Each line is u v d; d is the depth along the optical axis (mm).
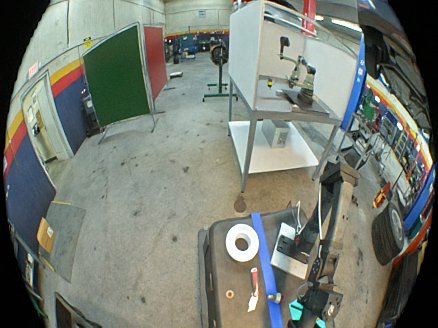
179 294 964
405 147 1632
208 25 9610
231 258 553
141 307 826
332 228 274
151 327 728
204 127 2504
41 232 562
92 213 1332
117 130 2591
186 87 3987
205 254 738
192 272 1099
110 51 1500
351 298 676
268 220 687
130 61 1749
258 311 422
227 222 685
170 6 7877
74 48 1332
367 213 1293
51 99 1056
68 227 1057
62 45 840
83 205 1378
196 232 1344
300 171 1867
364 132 3157
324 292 197
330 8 3208
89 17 1367
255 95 955
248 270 538
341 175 279
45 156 1820
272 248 594
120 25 3137
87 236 1120
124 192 1595
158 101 3390
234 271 538
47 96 929
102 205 1433
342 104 1084
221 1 8232
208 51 10997
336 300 162
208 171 1851
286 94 1216
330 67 1125
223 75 4878
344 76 944
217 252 592
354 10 1717
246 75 1048
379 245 792
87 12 1172
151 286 972
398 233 517
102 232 1207
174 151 2095
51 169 1798
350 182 269
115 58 1617
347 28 3301
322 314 161
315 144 2314
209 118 2710
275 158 1667
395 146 2600
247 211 1497
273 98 1217
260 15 600
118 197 1539
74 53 1404
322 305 177
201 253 819
